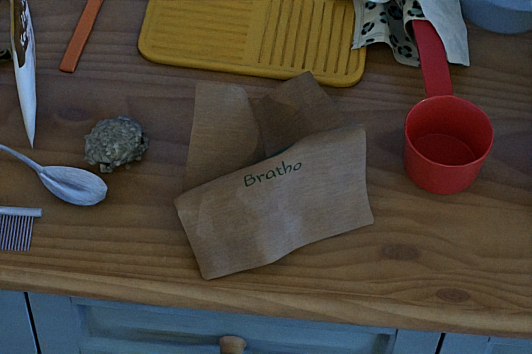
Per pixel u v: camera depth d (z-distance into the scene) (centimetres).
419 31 112.7
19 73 101.4
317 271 104.0
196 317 110.7
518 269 104.9
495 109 114.2
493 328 102.5
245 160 107.0
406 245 105.7
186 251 104.5
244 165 107.1
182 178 108.5
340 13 119.1
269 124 111.8
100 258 103.8
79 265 103.4
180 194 103.0
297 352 113.1
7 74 114.1
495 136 112.5
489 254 105.6
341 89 114.6
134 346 115.4
